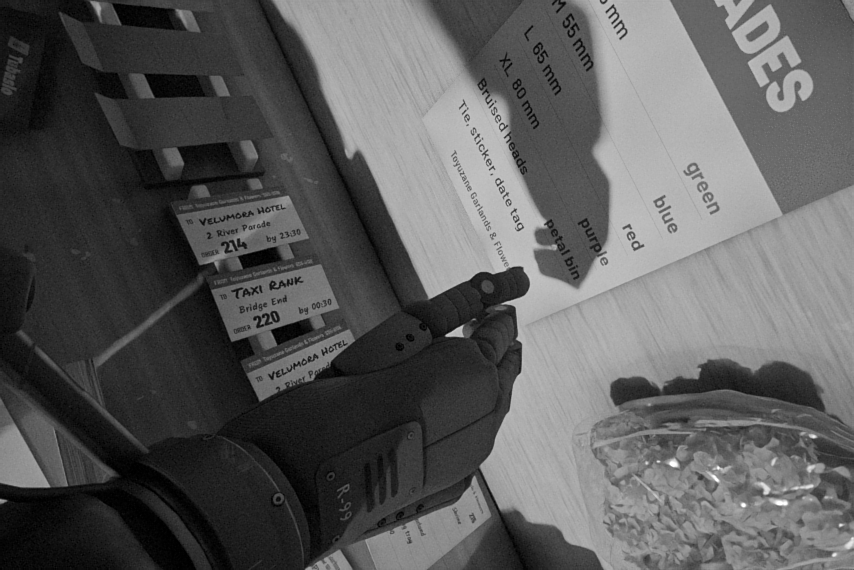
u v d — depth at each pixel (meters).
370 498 0.165
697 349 0.326
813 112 0.243
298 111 0.551
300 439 0.149
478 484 0.526
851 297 0.259
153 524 0.118
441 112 0.418
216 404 0.401
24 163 0.377
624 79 0.303
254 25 0.555
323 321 0.442
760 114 0.259
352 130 0.522
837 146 0.241
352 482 0.157
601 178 0.333
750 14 0.250
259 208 0.440
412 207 0.489
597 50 0.310
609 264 0.348
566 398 0.420
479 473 0.534
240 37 0.538
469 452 0.199
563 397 0.422
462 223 0.447
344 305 0.504
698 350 0.326
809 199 0.255
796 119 0.249
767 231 0.278
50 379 0.112
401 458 0.172
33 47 0.396
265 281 0.420
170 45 0.442
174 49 0.443
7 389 0.328
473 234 0.441
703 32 0.267
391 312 0.536
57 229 0.376
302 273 0.444
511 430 0.483
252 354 0.421
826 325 0.271
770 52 0.249
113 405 0.360
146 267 0.404
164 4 0.452
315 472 0.148
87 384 0.277
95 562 0.101
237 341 0.417
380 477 0.166
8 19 0.388
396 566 0.443
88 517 0.106
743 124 0.266
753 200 0.273
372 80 0.477
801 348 0.283
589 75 0.318
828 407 0.282
